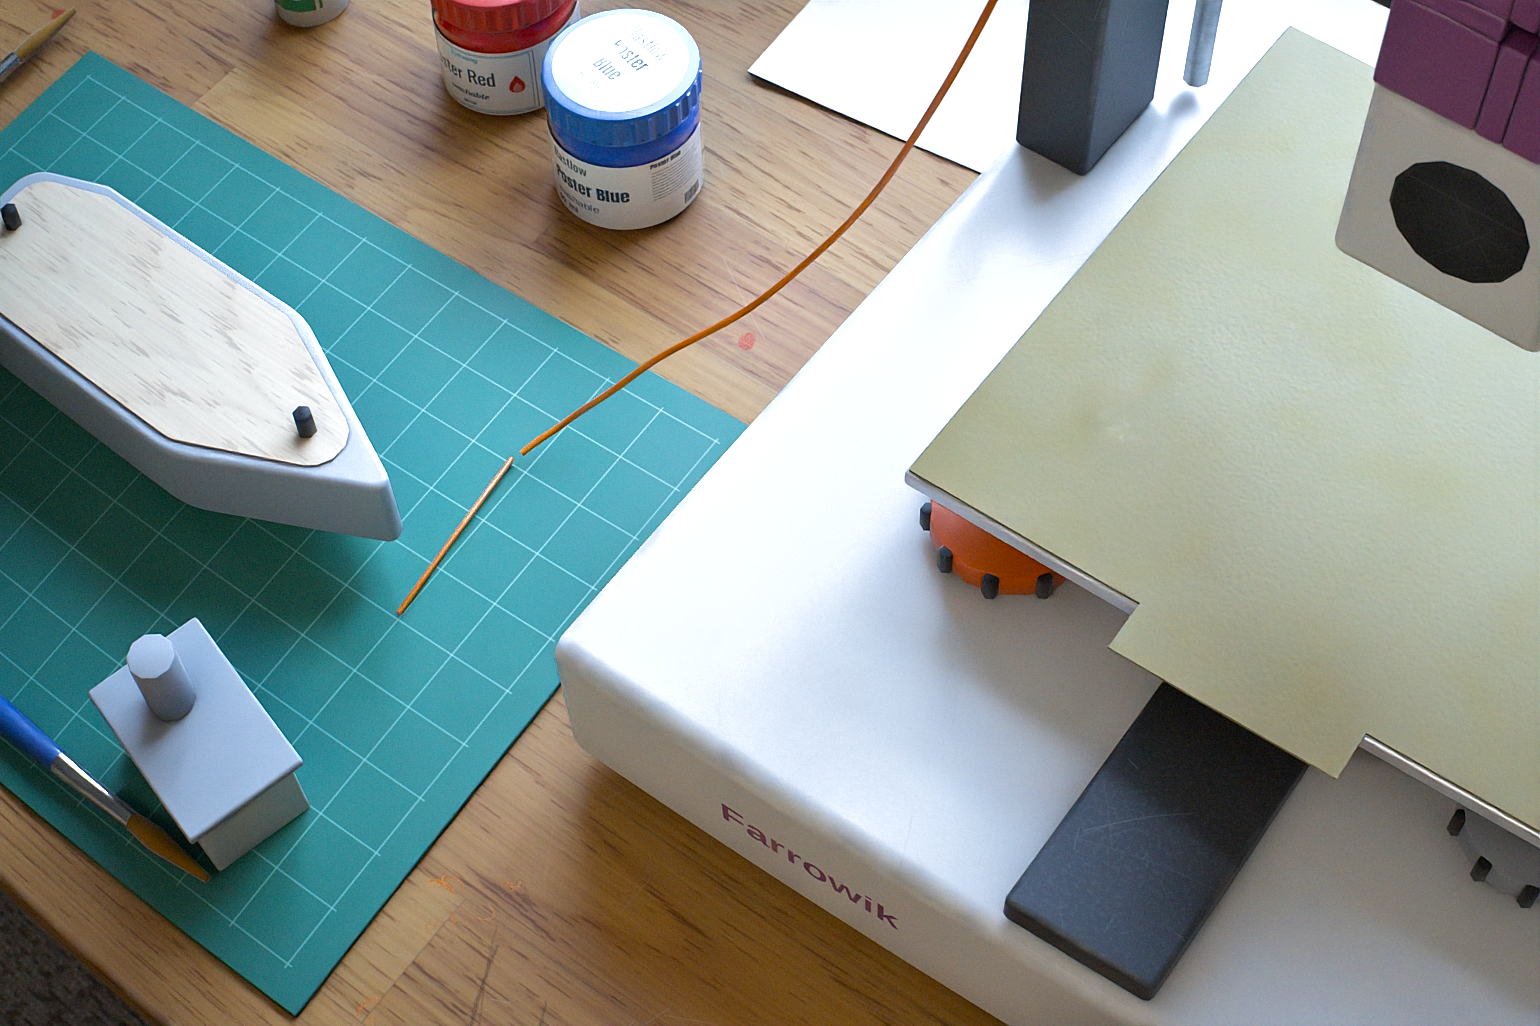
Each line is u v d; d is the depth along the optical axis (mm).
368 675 585
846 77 732
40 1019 1268
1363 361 562
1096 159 635
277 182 684
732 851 569
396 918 547
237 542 605
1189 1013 492
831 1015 546
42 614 583
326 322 653
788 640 539
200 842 537
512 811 569
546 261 677
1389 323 570
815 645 539
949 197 707
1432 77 428
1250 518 532
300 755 569
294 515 590
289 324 602
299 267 665
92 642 580
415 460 627
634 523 623
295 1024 526
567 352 655
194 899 540
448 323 657
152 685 523
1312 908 510
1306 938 506
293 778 545
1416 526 535
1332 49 627
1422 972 503
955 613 548
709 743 522
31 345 590
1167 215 584
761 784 518
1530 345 466
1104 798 511
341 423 584
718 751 521
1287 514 533
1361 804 527
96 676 574
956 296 606
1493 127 428
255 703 545
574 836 567
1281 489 537
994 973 516
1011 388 547
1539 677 513
